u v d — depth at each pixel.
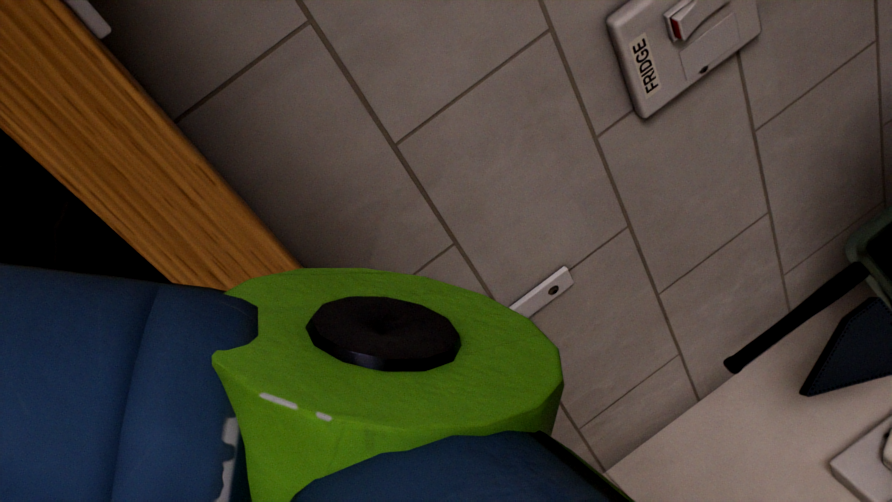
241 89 0.536
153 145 0.251
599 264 0.792
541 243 0.741
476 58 0.600
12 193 0.331
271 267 0.296
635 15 0.625
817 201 0.889
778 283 0.949
